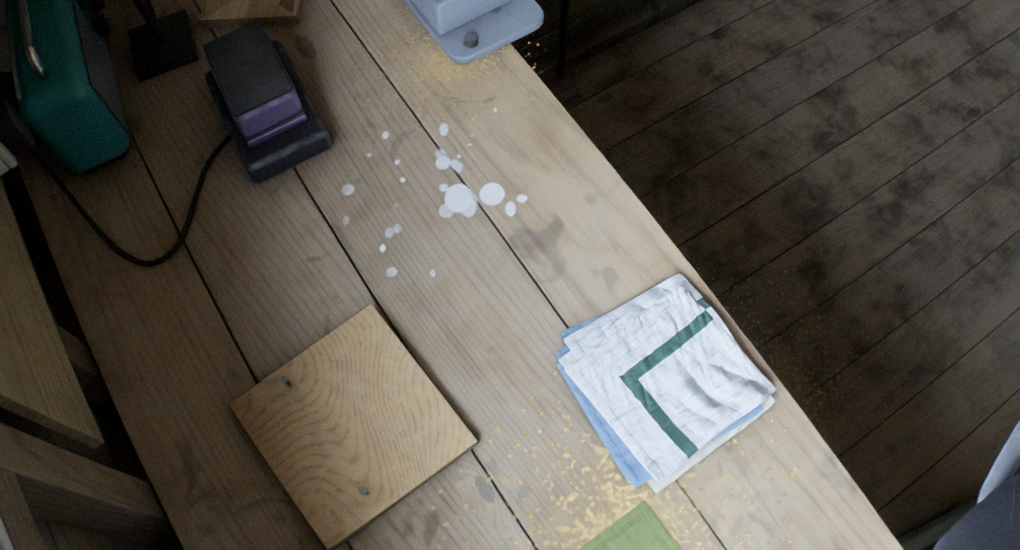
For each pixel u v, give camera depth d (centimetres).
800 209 188.9
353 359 83.5
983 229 185.8
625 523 78.1
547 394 83.2
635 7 206.1
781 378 174.3
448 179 92.5
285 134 90.9
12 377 59.6
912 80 202.0
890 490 164.3
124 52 101.2
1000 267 182.1
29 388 61.9
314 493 78.6
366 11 101.8
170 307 87.8
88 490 65.1
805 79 202.4
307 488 78.8
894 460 166.6
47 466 59.8
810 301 180.5
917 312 179.5
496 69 97.8
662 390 81.6
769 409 81.8
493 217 90.6
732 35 207.9
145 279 89.1
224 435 82.5
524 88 96.7
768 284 182.3
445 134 94.6
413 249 89.4
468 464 80.8
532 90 96.5
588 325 85.3
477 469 80.6
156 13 103.4
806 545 76.7
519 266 88.4
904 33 207.8
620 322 84.9
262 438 80.7
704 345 83.1
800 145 195.3
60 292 103.2
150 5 95.8
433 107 96.0
